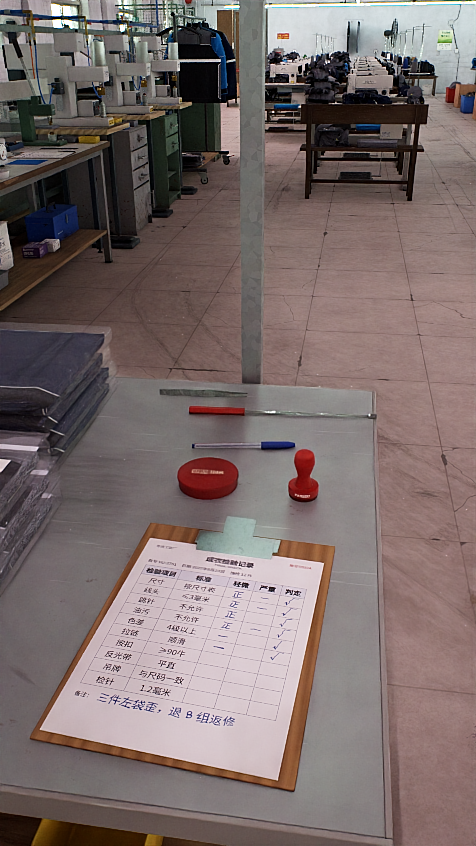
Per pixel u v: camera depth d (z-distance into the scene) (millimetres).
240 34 1028
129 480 977
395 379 3047
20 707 642
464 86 15812
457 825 1305
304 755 596
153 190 5634
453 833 1292
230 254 4904
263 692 650
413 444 2550
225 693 650
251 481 972
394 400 2867
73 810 568
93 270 4582
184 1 20598
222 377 3082
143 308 3906
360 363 3204
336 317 3749
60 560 826
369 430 1098
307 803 558
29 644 710
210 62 7552
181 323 3689
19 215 4963
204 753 595
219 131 8998
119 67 5531
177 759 591
